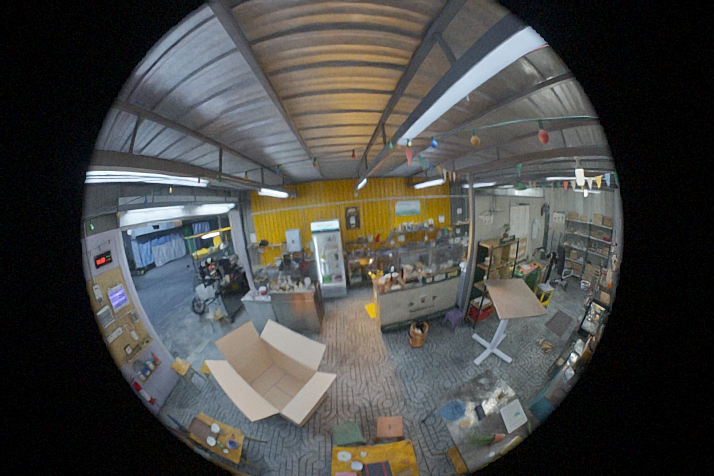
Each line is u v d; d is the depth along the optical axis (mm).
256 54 341
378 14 212
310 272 4447
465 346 1678
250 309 2301
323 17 224
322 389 924
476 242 2053
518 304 1060
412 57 456
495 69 156
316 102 879
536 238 2093
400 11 179
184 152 915
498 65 136
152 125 327
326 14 208
